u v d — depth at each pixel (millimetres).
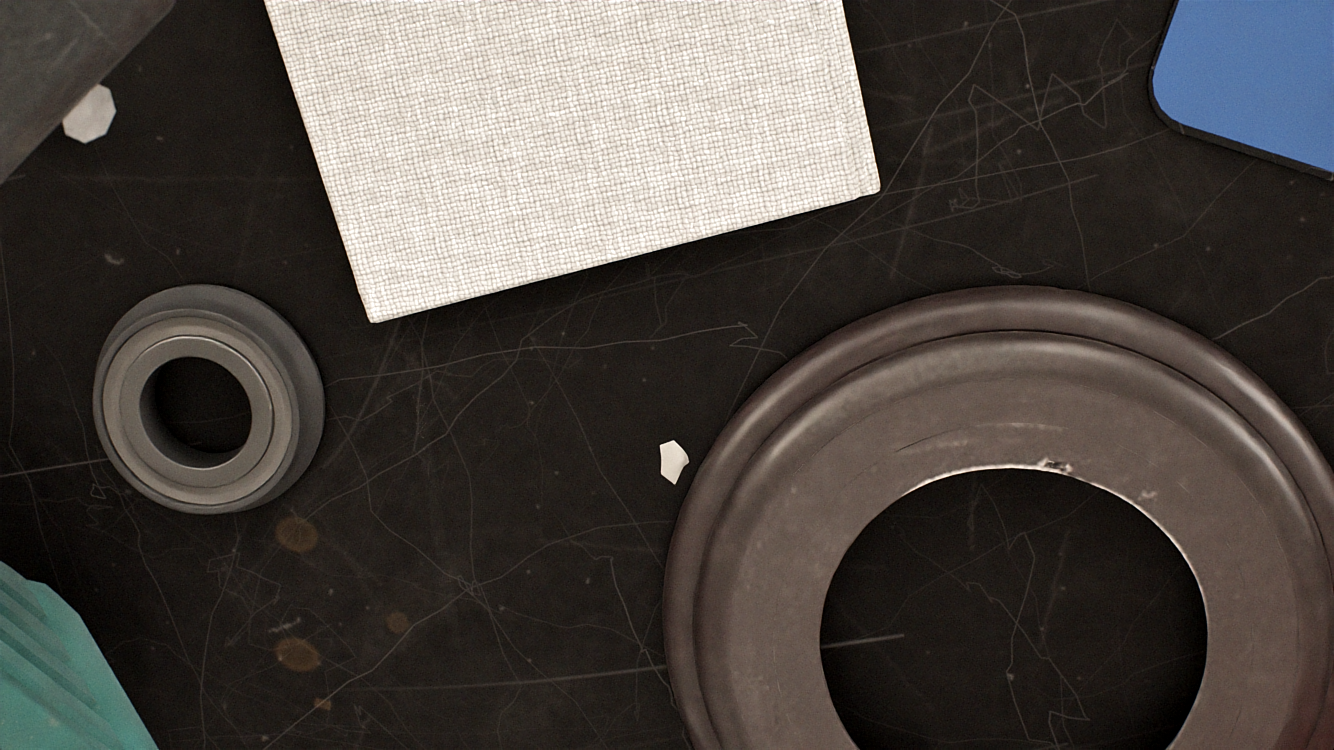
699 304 311
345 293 316
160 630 335
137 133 313
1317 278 299
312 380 318
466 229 305
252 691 337
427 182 304
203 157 313
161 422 324
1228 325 303
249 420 324
